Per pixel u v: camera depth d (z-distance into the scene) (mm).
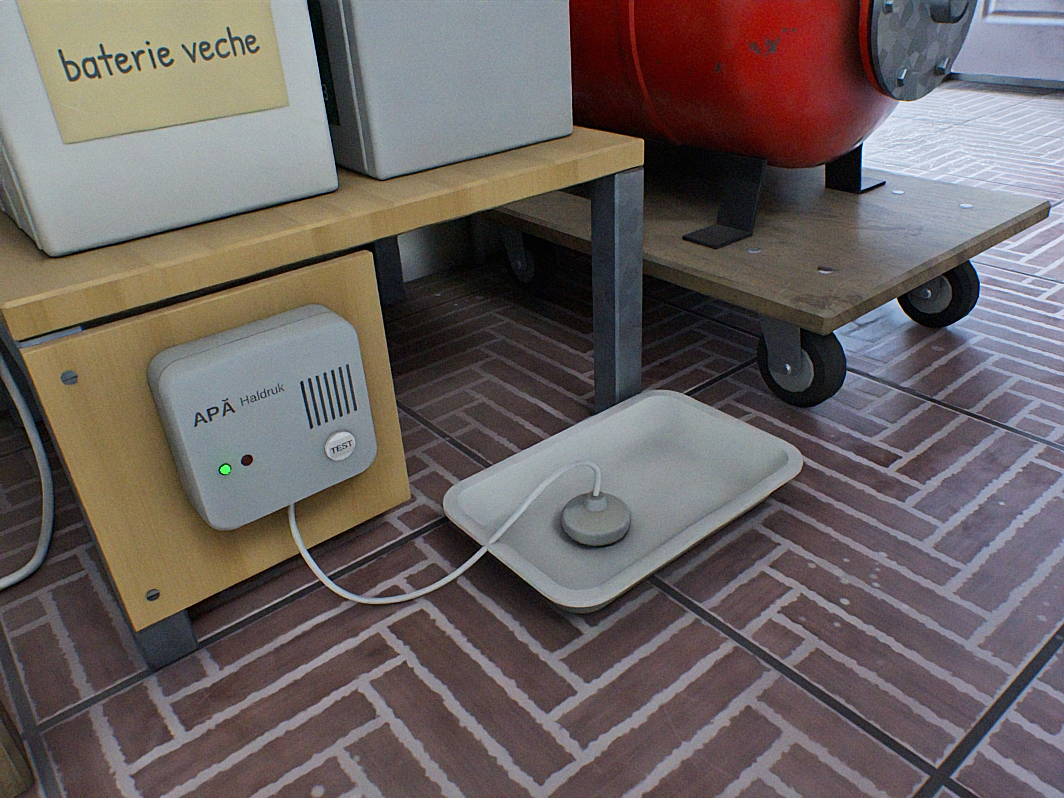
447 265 1066
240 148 464
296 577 564
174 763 440
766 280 650
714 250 715
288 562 578
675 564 556
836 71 646
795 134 680
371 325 496
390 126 518
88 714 471
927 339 825
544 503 619
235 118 457
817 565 548
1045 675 461
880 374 768
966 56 1875
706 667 478
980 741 427
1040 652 475
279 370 430
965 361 781
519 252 946
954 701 449
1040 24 1740
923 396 729
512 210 848
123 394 417
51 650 516
